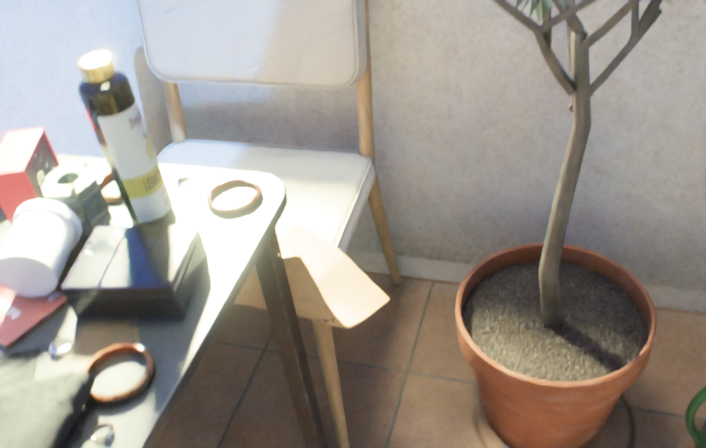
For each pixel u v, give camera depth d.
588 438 1.328
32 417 0.637
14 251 0.743
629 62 1.262
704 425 1.293
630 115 1.328
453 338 1.610
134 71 1.468
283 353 1.080
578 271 1.368
